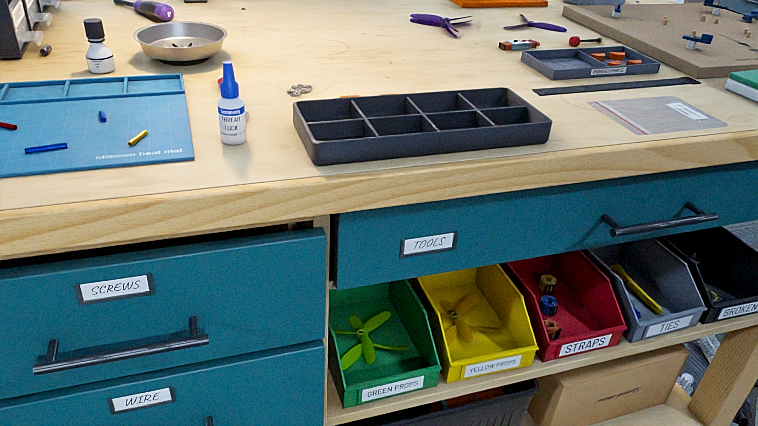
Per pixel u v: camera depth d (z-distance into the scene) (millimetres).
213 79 727
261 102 676
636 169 653
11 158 525
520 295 886
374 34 933
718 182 738
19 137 560
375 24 983
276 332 636
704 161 682
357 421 1144
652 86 803
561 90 765
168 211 499
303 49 848
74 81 682
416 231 622
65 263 526
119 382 611
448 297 996
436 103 672
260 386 674
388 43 897
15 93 651
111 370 593
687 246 1170
